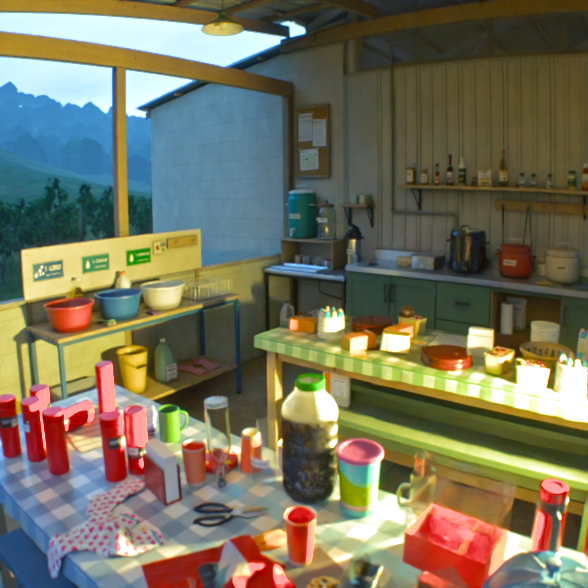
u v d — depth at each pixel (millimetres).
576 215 4055
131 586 1128
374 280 4741
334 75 5440
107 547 1246
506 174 4300
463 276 4234
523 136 4270
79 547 1238
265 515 1426
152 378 4333
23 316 3545
